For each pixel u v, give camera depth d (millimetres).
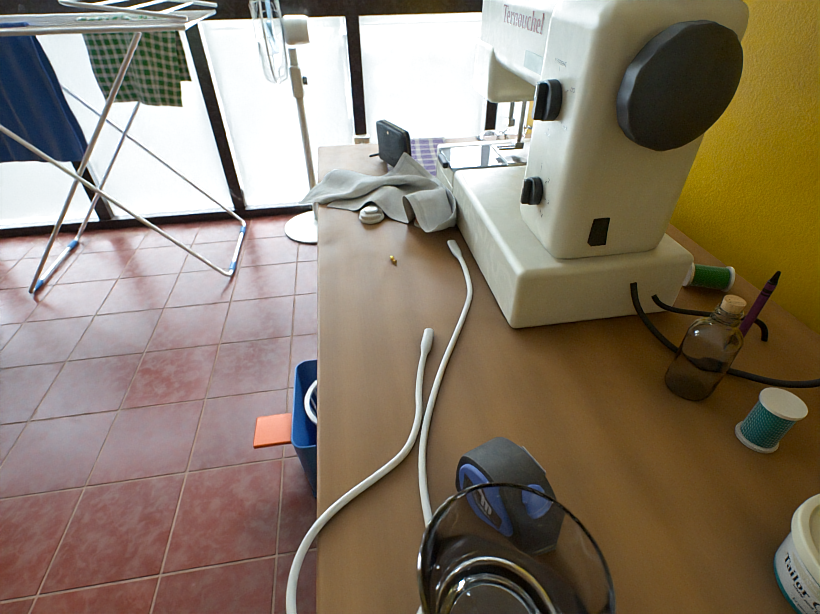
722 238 627
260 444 1065
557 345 453
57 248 2123
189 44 1862
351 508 321
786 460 348
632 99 318
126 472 1184
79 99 1829
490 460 278
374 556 295
